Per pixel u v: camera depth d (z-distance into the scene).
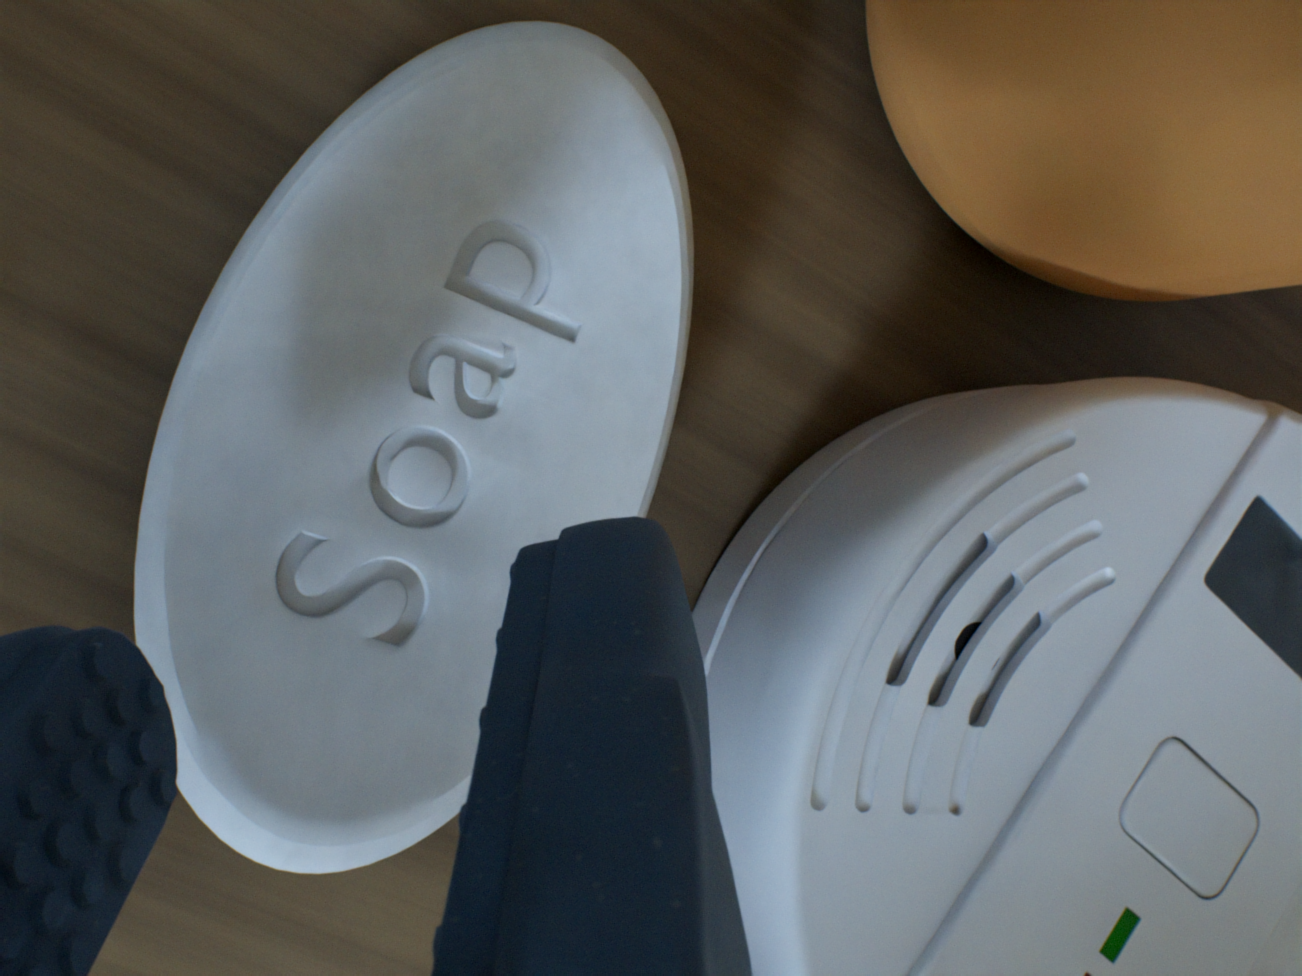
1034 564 0.144
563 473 0.136
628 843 0.057
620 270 0.135
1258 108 0.114
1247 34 0.109
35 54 0.141
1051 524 0.143
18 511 0.141
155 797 0.096
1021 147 0.143
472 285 0.132
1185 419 0.150
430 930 0.156
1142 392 0.148
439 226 0.129
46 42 0.142
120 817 0.091
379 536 0.128
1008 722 0.141
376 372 0.129
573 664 0.071
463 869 0.059
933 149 0.157
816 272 0.174
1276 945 0.154
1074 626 0.144
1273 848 0.152
